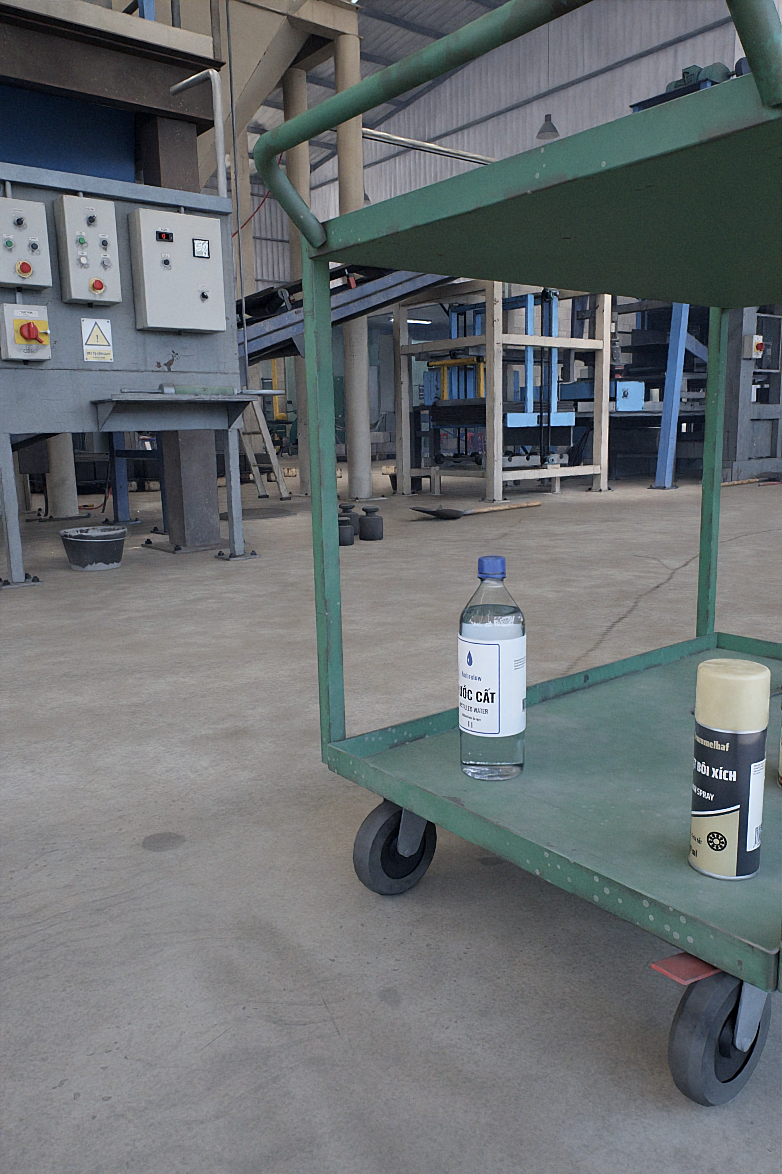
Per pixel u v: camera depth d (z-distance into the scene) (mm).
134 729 1778
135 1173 712
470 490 8106
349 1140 740
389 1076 812
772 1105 767
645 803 997
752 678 790
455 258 1027
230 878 1177
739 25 540
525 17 614
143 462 9014
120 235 3591
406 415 7550
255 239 26494
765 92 564
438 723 1236
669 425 7676
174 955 1007
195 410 3895
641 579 3336
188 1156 727
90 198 3386
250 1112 773
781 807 979
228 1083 808
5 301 3354
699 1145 726
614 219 848
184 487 4423
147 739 1718
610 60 17478
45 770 1572
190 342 3839
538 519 5514
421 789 976
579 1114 762
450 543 4482
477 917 1071
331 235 969
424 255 1004
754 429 8613
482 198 787
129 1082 812
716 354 1561
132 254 3611
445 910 1088
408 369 7499
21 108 4376
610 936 1025
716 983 744
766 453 8812
